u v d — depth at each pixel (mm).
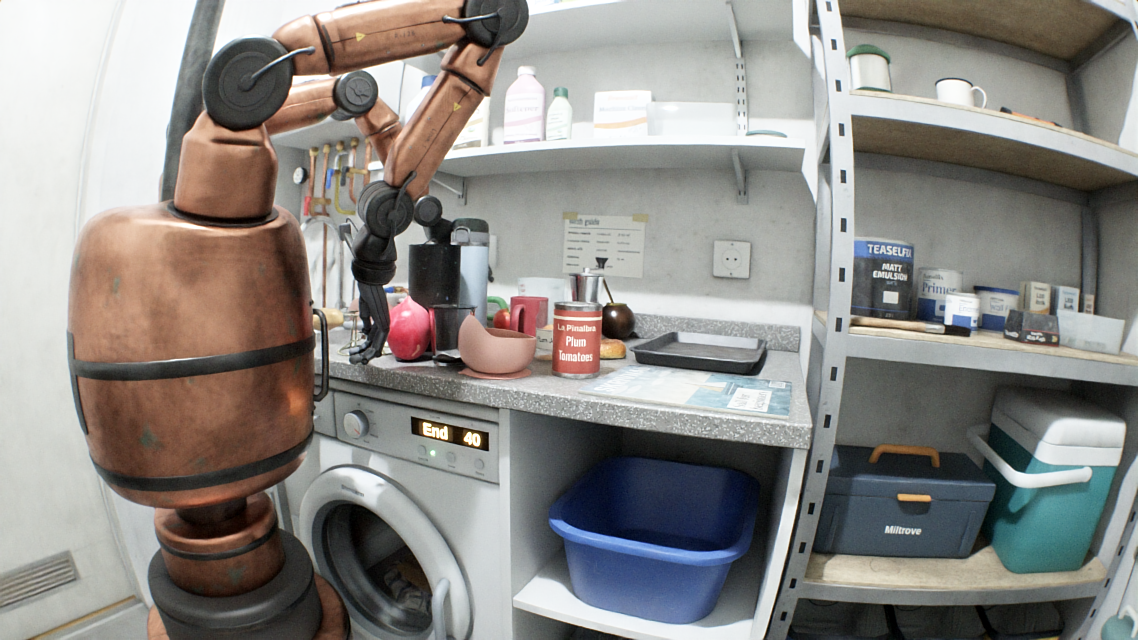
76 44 760
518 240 1370
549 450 895
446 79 601
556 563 926
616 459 1057
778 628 802
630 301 1272
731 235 1156
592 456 1111
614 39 1142
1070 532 577
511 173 1355
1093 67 579
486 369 757
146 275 418
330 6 1206
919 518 770
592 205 1279
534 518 860
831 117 678
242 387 517
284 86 458
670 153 1021
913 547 780
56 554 852
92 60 840
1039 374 579
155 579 539
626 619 753
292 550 723
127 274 406
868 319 735
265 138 485
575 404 675
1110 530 559
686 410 622
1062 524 586
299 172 1492
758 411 601
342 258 1562
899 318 841
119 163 988
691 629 720
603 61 1214
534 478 847
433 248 898
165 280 433
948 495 744
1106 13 402
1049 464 603
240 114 442
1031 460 656
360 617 972
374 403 880
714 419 606
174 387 448
